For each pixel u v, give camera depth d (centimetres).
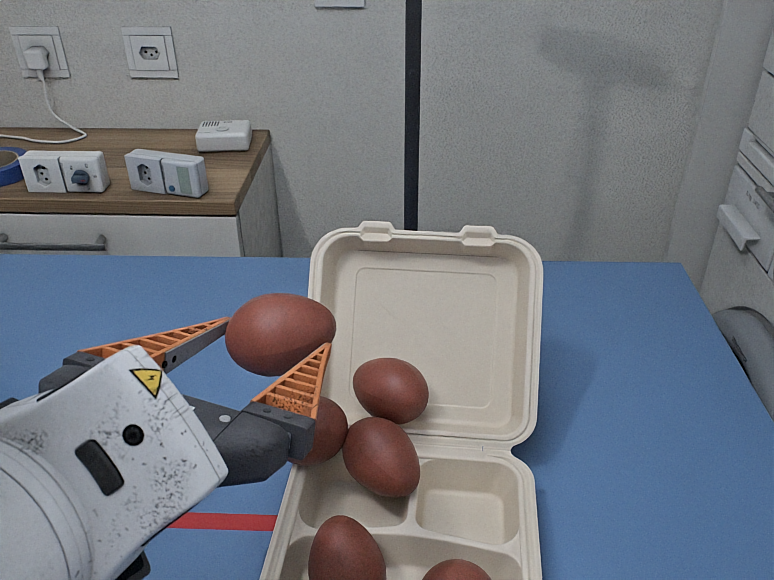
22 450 26.7
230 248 114.8
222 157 124.2
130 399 26.5
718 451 70.4
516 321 69.0
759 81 122.6
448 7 122.0
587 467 68.9
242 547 61.8
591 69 126.5
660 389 78.0
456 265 70.4
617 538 62.2
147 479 26.7
